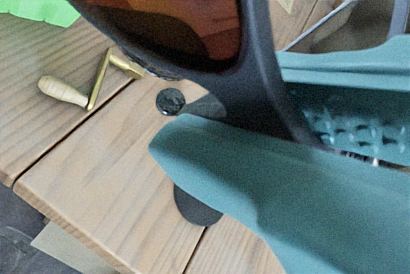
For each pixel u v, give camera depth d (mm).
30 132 208
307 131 51
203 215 267
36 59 231
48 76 217
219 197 50
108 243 212
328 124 55
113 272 752
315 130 60
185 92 320
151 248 230
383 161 2473
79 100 229
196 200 268
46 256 811
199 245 259
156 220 242
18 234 792
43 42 240
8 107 205
